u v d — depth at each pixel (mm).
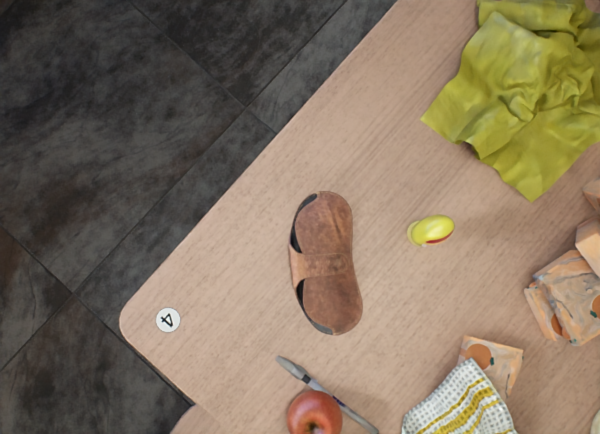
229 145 1561
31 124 1565
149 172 1555
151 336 782
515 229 793
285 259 790
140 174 1555
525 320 784
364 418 774
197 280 788
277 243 792
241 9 1589
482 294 786
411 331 783
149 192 1551
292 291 787
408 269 789
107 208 1548
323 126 804
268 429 773
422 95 807
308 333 782
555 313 752
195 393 776
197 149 1560
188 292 786
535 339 782
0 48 1581
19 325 1525
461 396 737
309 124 804
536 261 790
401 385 777
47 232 1543
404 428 756
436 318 784
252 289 787
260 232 793
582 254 714
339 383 777
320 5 1590
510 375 752
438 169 799
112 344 1521
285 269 789
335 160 800
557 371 779
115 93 1572
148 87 1573
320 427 721
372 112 805
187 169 1556
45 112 1568
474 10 816
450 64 810
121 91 1572
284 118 1566
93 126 1565
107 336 1522
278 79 1574
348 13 1588
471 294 786
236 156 1558
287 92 1572
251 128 1564
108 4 1590
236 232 793
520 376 778
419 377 778
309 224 778
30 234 1543
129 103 1569
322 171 799
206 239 792
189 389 777
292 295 786
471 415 732
